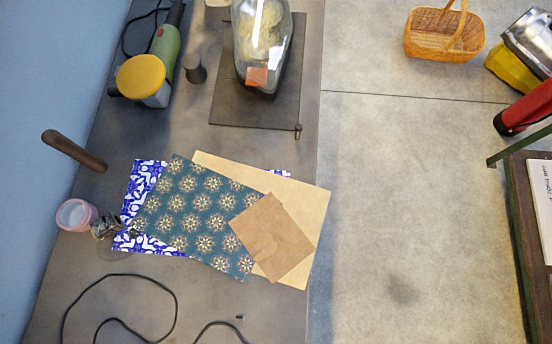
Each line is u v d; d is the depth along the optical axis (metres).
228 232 0.738
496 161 1.632
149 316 0.682
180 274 0.711
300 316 0.680
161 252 0.726
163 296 0.695
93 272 0.713
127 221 0.750
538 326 1.292
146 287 0.702
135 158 0.806
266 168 0.794
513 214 1.483
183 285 0.703
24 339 0.669
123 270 0.714
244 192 0.769
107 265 0.718
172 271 0.713
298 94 0.857
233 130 0.831
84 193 0.776
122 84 0.747
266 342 0.664
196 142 0.820
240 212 0.753
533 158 1.529
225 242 0.730
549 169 1.486
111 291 0.700
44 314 0.685
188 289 0.700
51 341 0.667
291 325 0.674
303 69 0.893
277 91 0.775
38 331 0.674
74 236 0.741
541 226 1.404
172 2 0.964
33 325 0.678
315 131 0.828
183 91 0.872
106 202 0.768
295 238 0.733
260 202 0.760
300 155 0.805
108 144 0.819
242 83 0.783
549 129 1.314
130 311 0.686
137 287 0.702
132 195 0.772
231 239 0.732
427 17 1.947
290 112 0.838
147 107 0.855
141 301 0.692
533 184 1.470
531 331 1.322
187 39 0.932
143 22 0.954
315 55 0.909
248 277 0.708
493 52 1.822
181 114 0.848
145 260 0.721
